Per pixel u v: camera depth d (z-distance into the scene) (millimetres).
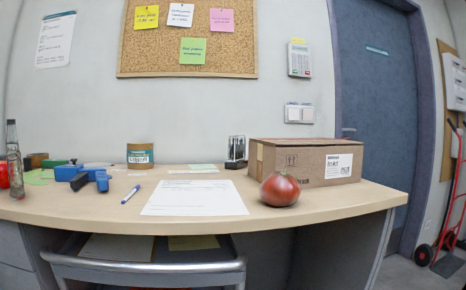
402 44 1388
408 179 1489
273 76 1082
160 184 691
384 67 1366
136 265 426
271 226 461
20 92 886
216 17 1007
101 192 578
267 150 673
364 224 658
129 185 666
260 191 518
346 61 1310
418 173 1462
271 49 1069
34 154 807
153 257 602
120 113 989
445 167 1360
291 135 1120
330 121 1149
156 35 974
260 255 1134
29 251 413
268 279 1159
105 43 946
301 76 1083
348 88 1326
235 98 1063
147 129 1015
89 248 598
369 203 500
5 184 474
